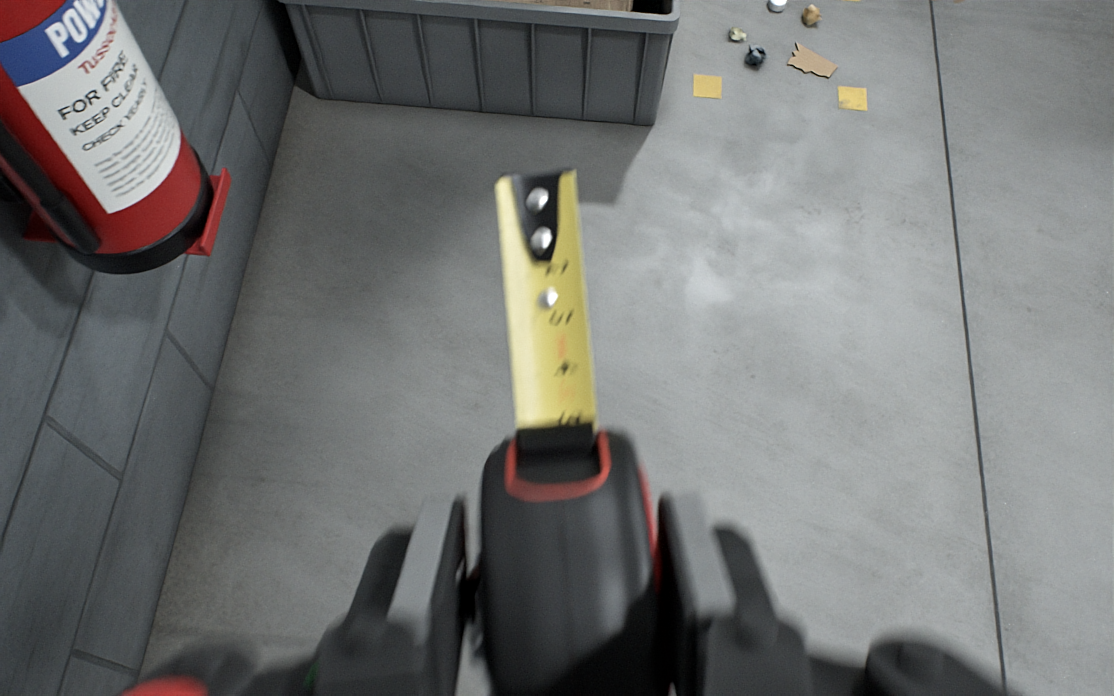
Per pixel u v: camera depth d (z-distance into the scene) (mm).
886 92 1727
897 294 1548
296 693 117
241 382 1452
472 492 1388
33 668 1009
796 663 114
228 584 1323
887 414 1458
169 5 1191
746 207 1612
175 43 1217
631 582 139
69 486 1050
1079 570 1363
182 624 1298
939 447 1437
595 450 160
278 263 1542
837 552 1365
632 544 141
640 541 142
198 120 1306
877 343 1509
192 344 1350
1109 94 1739
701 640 127
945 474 1419
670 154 1655
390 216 1586
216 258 1411
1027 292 1556
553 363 192
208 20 1311
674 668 141
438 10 1460
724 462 1418
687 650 129
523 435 161
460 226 1581
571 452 159
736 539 152
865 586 1345
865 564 1359
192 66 1273
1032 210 1625
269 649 1288
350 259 1549
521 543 142
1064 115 1715
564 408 191
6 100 690
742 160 1654
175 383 1304
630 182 1628
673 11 1449
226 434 1416
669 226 1592
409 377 1463
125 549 1197
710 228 1593
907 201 1626
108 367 1115
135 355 1180
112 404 1132
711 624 121
